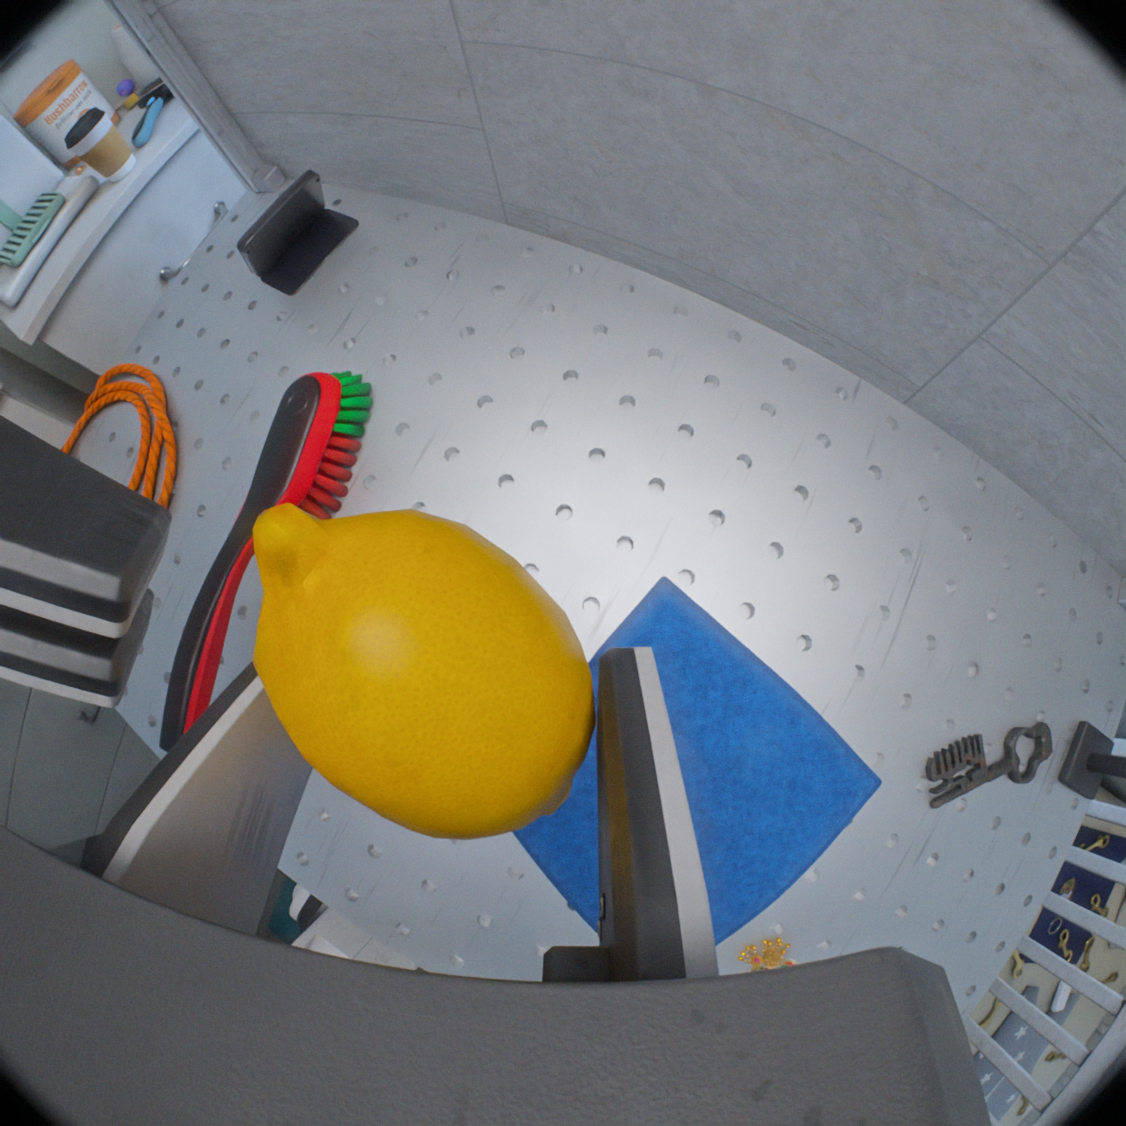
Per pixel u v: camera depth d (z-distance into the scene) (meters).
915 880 0.315
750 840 0.333
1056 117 0.104
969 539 0.355
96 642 0.056
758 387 0.386
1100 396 0.216
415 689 0.059
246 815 0.066
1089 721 0.313
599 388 0.397
